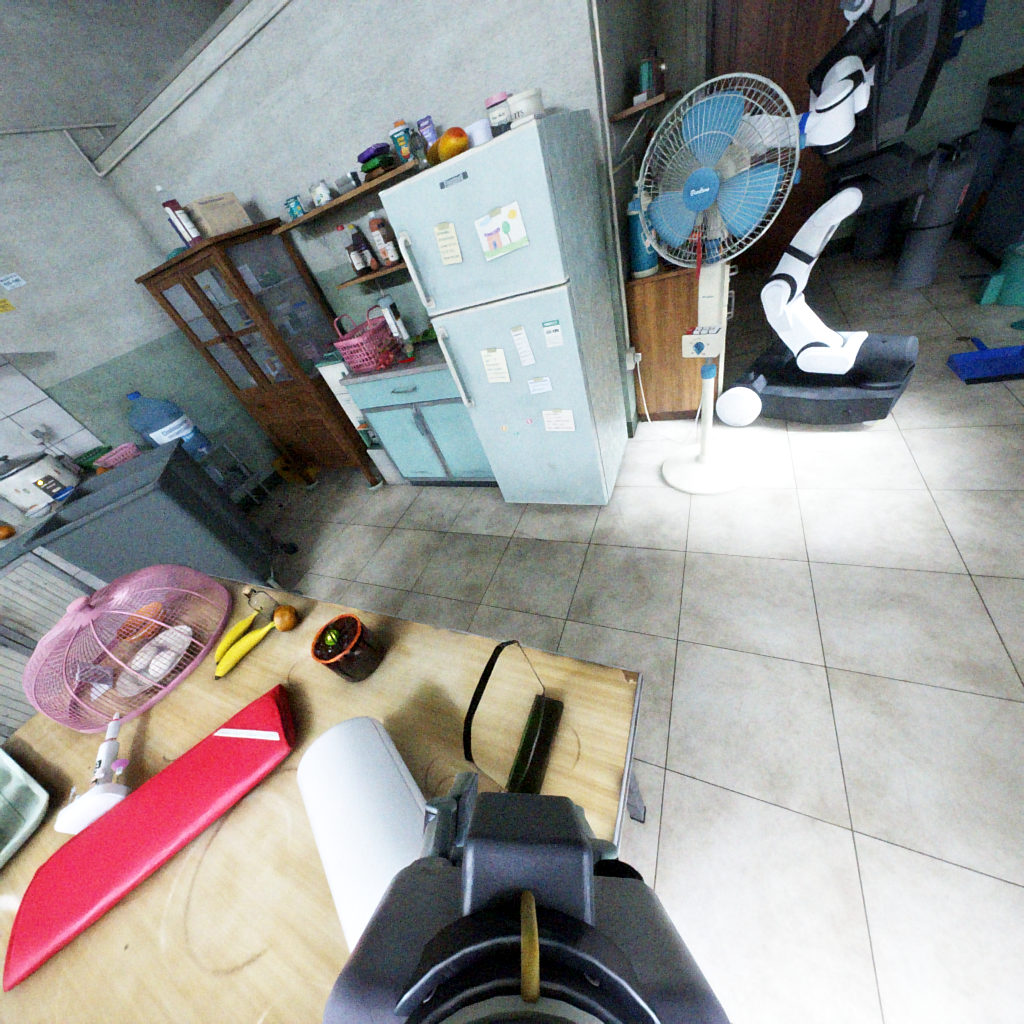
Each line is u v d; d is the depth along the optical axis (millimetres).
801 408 1803
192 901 515
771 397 1868
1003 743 910
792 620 1251
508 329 1369
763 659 1194
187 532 1655
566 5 1219
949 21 1102
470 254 1238
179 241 2424
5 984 495
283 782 596
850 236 3143
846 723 1024
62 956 515
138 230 2436
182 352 2663
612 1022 70
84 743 783
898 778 921
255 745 619
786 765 999
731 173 1132
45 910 537
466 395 1644
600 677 565
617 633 1400
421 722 598
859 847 862
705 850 932
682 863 928
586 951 78
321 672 729
